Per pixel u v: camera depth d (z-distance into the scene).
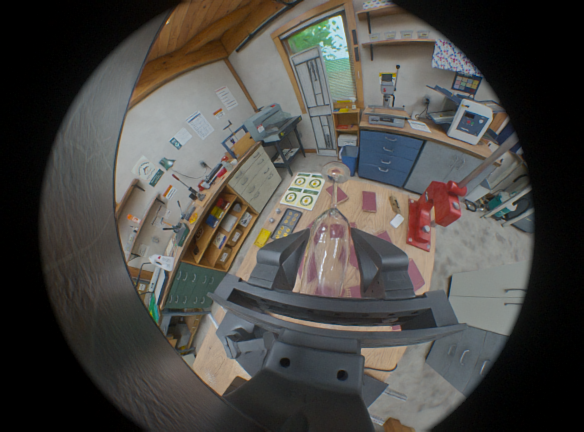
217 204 1.480
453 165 0.445
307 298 0.057
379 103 0.795
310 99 1.186
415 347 0.450
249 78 1.073
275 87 1.171
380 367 0.192
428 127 0.501
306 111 1.429
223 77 0.913
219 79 0.897
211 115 1.171
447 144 0.378
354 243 0.113
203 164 1.423
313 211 0.611
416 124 0.566
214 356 0.422
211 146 1.429
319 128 1.604
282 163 2.040
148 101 0.442
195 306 1.276
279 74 0.942
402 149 0.768
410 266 0.310
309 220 0.598
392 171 1.069
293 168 2.230
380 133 0.793
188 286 1.156
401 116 0.541
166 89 0.510
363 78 0.624
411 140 0.627
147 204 0.954
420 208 0.334
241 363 0.351
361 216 0.497
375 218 0.463
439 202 0.208
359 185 0.565
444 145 0.409
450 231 0.687
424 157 0.648
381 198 0.485
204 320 1.507
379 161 1.084
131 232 0.823
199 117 1.056
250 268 0.609
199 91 0.827
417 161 0.743
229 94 1.164
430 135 0.468
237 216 1.670
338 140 1.489
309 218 0.602
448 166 0.495
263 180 1.739
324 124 1.491
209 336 0.498
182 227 1.066
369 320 0.051
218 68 0.764
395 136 0.713
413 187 1.011
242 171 1.388
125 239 0.758
